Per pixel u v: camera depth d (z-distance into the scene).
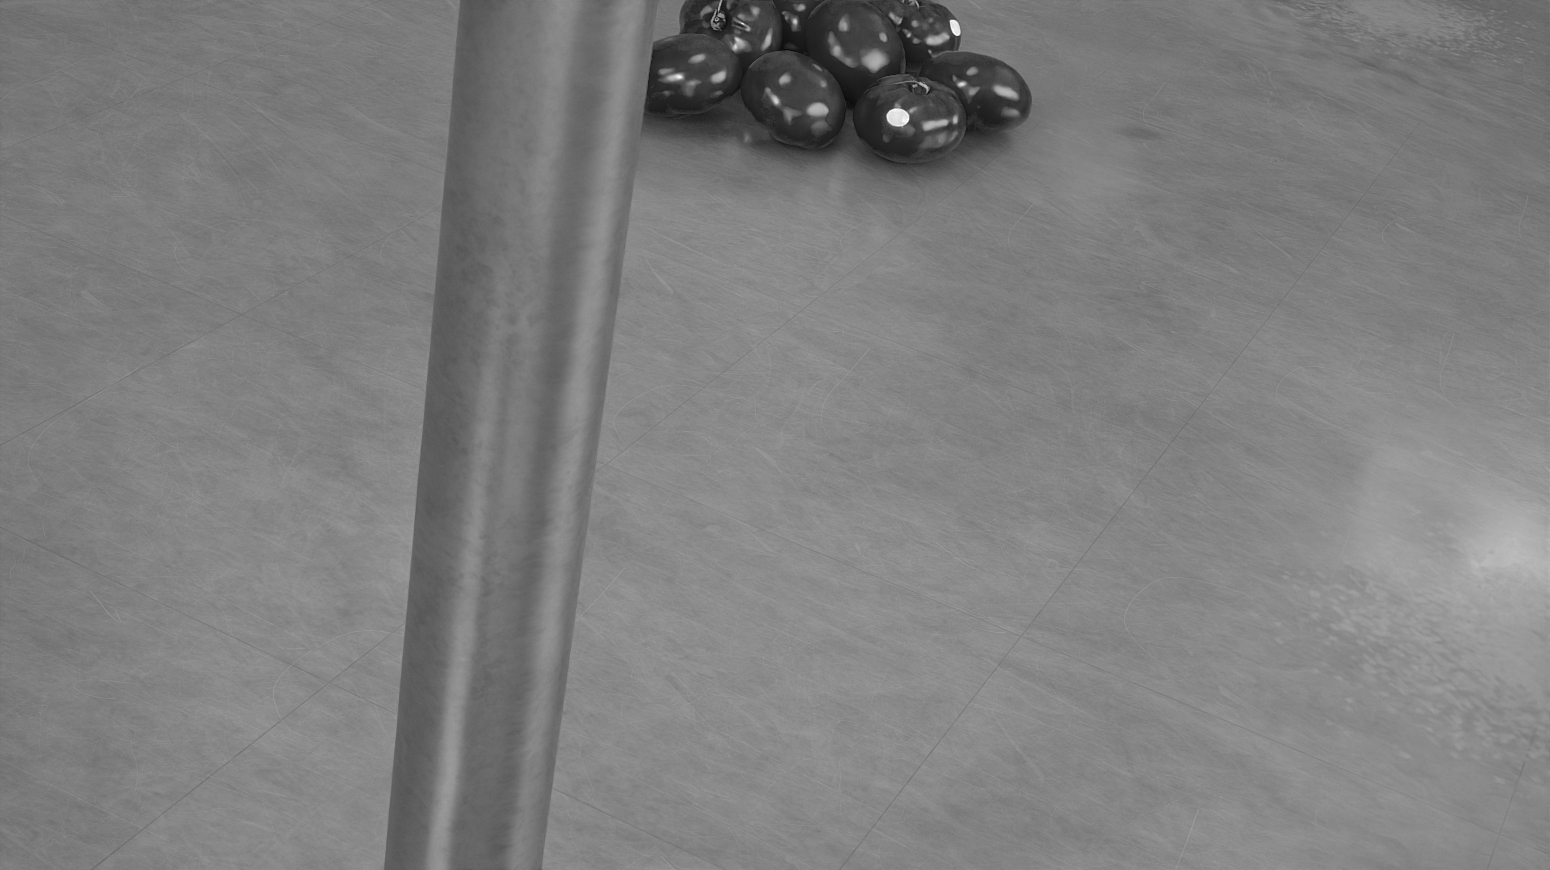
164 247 1.660
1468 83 2.459
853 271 1.807
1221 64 2.385
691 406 1.578
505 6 0.540
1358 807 1.296
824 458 1.544
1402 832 1.282
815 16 2.091
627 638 1.327
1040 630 1.403
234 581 1.316
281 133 1.865
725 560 1.416
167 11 2.056
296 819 1.148
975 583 1.438
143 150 1.796
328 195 1.778
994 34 2.355
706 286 1.743
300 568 1.337
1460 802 1.316
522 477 0.606
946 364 1.693
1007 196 1.988
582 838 1.169
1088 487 1.566
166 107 1.874
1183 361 1.760
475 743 0.652
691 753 1.244
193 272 1.633
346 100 1.944
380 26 2.105
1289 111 2.292
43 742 1.168
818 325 1.715
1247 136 2.211
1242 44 2.453
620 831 1.178
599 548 1.405
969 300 1.794
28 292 1.571
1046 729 1.314
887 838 1.207
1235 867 1.232
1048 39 2.368
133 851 1.109
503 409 0.594
